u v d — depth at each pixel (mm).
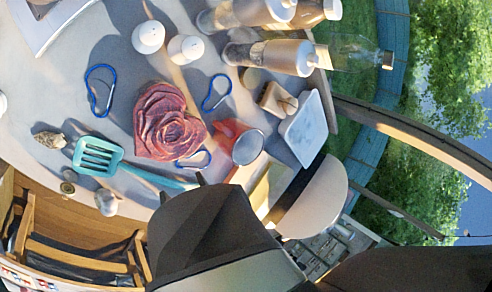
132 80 231
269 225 762
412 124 365
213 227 69
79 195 218
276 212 763
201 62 290
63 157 186
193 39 193
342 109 590
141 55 225
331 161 722
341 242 3295
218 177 422
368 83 4999
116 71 210
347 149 6442
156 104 207
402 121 391
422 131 329
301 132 589
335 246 3306
